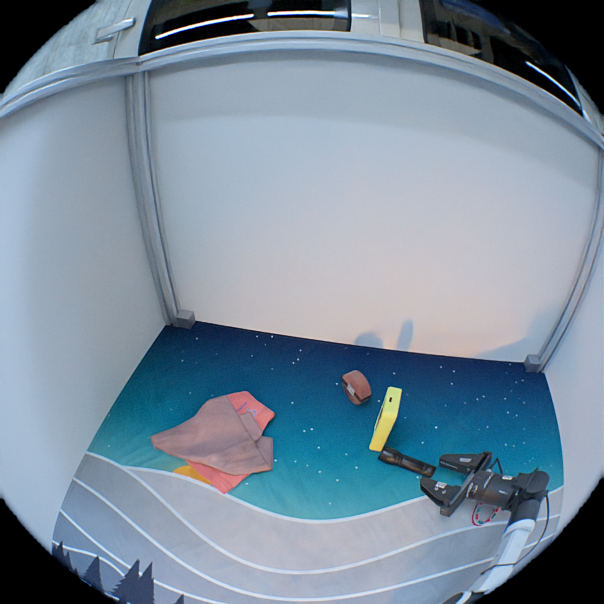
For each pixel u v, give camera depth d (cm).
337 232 67.1
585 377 49.9
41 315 43.2
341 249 69.2
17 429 34.2
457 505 40.1
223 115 56.6
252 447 58.3
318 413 67.4
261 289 79.7
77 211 49.0
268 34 42.1
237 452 56.8
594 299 50.9
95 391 59.3
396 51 40.2
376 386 73.1
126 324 70.2
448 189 56.5
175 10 97.7
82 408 54.5
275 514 48.7
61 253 46.8
